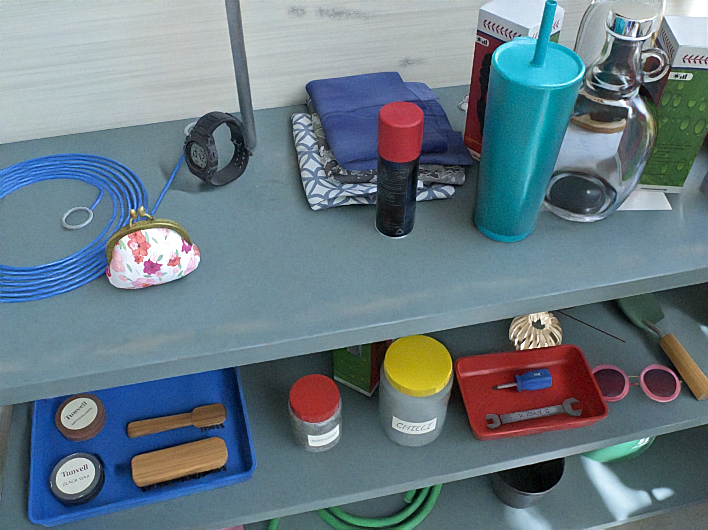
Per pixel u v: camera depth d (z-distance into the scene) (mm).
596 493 1307
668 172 759
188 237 667
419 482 934
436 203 769
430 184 780
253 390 1030
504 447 963
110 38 810
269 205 767
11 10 758
